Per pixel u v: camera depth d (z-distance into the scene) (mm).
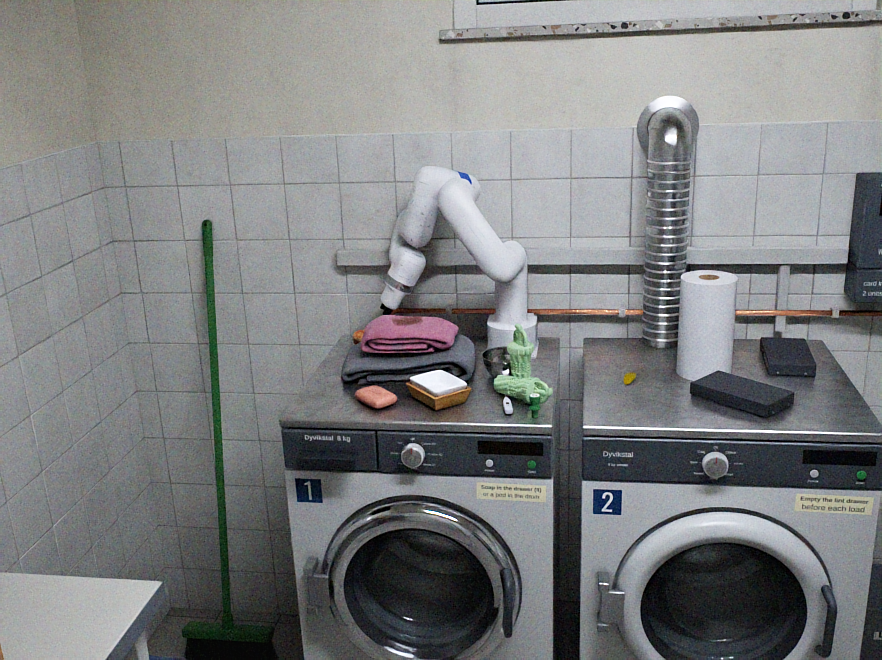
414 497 2087
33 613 1534
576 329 2539
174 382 2795
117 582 1609
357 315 2628
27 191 2260
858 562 1958
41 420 2330
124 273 2701
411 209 2329
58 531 2412
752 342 2384
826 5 2220
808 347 2249
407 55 2375
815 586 1941
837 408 1980
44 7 2334
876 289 2272
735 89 2277
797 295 2413
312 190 2527
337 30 2382
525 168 2416
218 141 2524
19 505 2243
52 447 2380
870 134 2256
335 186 2513
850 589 1982
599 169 2386
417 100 2409
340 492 2104
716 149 2324
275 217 2570
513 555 2087
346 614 2159
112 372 2679
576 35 2294
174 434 2856
